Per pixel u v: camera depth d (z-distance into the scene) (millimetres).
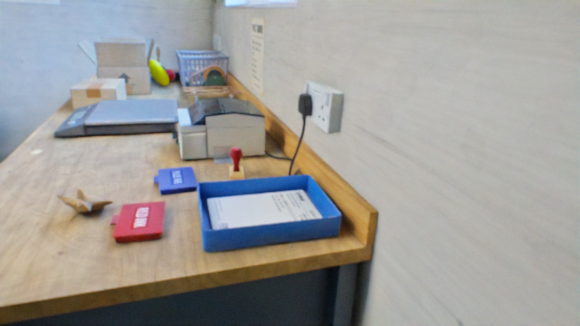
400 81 557
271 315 716
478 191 428
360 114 681
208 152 1001
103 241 641
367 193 677
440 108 479
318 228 666
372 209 647
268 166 988
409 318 577
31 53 2380
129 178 881
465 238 453
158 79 1914
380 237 644
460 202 457
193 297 645
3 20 2276
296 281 705
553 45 334
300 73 972
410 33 527
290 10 1014
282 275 689
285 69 1093
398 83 562
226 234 619
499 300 411
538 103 351
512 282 393
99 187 830
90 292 528
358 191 709
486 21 402
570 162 327
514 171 381
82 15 2392
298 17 958
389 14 572
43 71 2436
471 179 437
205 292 649
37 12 2314
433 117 493
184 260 602
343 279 686
